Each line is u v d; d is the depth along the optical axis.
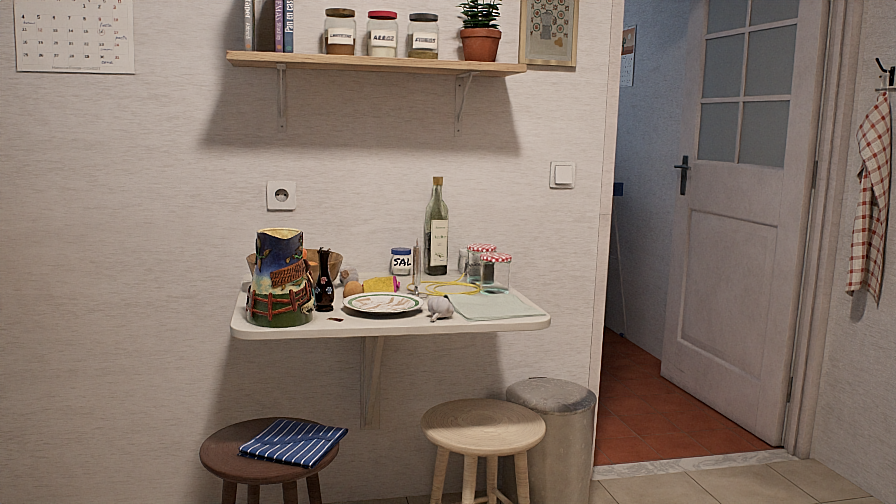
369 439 2.260
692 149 3.239
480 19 2.009
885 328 2.328
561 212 2.262
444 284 2.005
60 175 1.929
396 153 2.117
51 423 2.040
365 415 2.163
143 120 1.951
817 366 2.587
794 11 2.602
